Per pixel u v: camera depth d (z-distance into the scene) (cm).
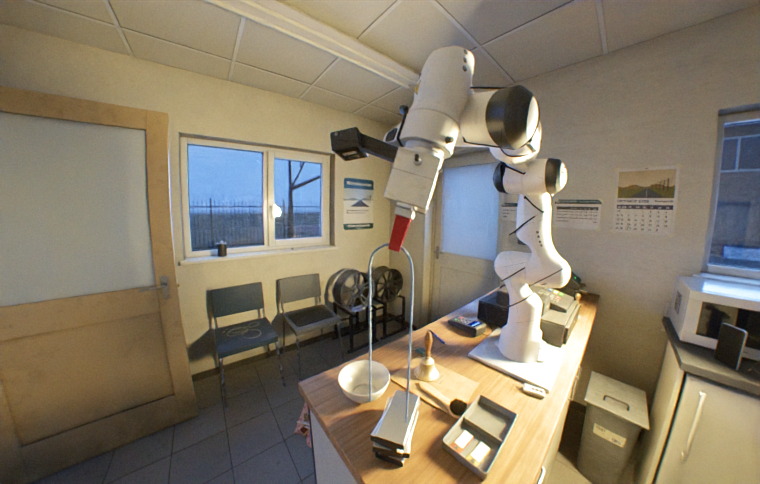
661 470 80.8
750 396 64.2
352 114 253.9
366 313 284.9
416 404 51.7
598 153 136.9
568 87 145.7
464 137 39.6
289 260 223.4
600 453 100.3
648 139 117.0
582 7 97.5
